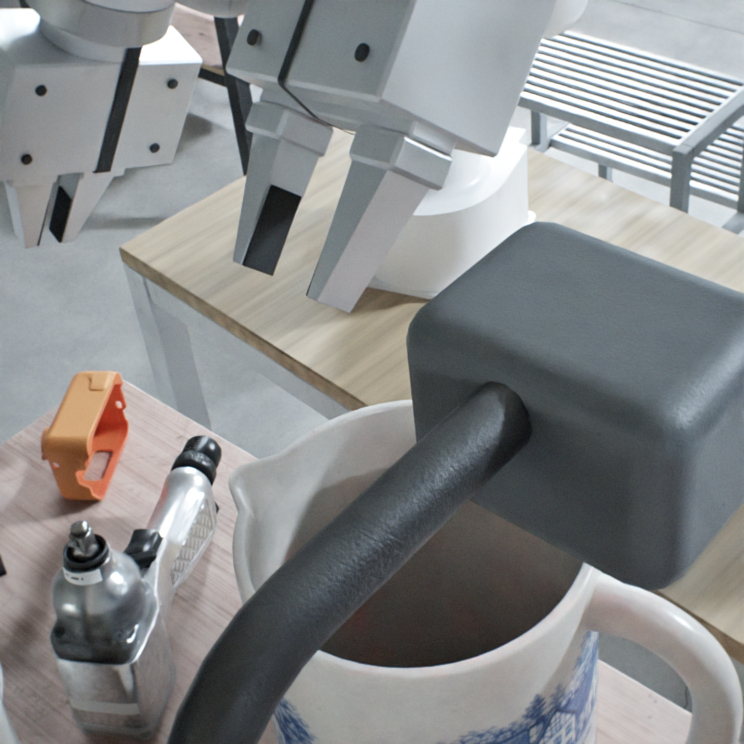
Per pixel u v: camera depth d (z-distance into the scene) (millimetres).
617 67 2108
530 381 298
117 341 2460
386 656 671
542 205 1068
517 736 492
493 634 657
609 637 1830
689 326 301
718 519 313
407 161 406
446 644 673
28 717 726
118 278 2619
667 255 999
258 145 484
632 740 679
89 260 2678
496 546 609
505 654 458
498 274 324
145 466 874
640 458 283
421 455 286
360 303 988
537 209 1064
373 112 424
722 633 725
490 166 980
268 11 465
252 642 255
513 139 1007
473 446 289
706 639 482
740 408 295
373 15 405
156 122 707
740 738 1688
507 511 328
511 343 304
